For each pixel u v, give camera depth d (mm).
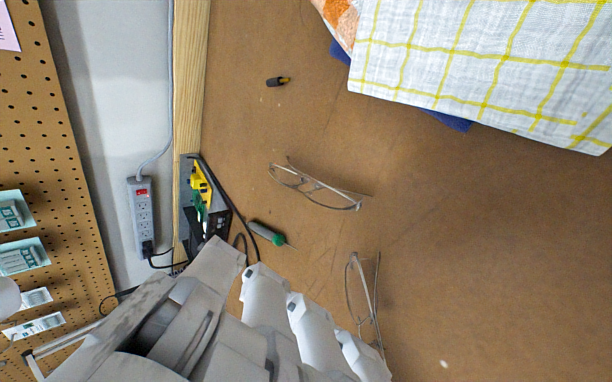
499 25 116
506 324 147
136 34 415
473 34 123
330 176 250
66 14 358
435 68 137
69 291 653
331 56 212
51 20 353
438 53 134
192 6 415
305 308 80
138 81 460
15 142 399
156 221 698
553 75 113
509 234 140
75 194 503
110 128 483
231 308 577
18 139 398
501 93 124
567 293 125
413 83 144
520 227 136
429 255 179
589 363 122
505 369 151
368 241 223
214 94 474
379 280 219
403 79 147
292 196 310
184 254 826
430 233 176
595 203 113
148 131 528
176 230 733
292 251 328
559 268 126
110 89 444
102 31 390
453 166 158
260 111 344
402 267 198
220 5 399
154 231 678
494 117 126
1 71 342
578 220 118
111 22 389
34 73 361
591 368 122
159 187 632
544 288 131
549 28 108
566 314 126
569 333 126
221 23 405
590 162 113
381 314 222
